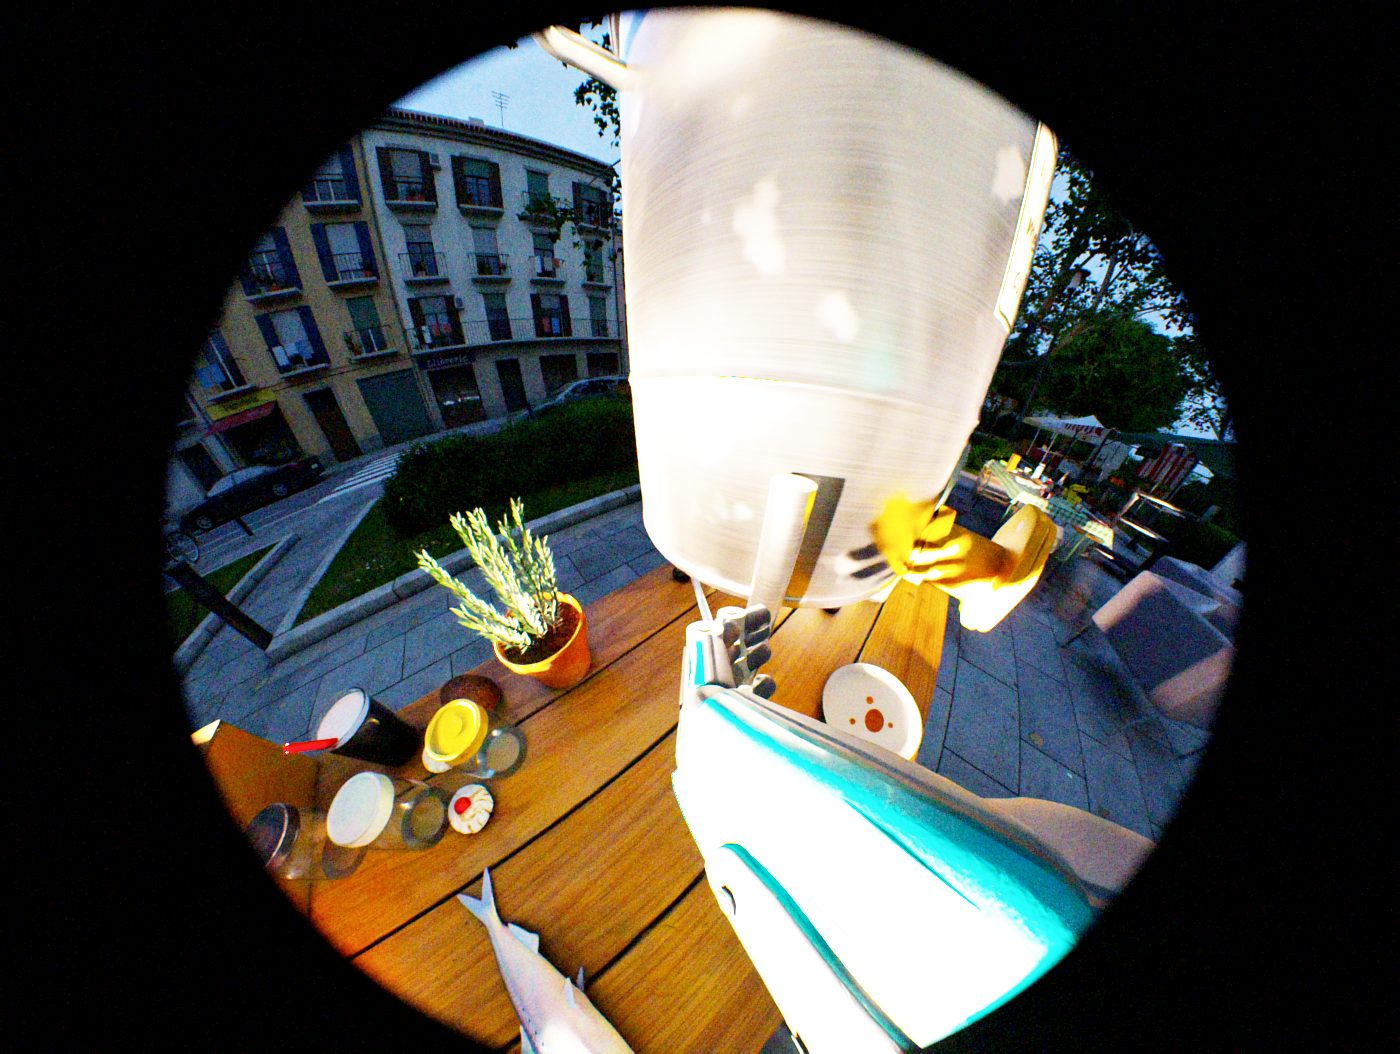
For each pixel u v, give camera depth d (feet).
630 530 6.755
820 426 0.295
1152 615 1.705
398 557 4.932
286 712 1.846
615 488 8.094
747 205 0.174
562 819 0.600
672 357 0.333
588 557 5.775
